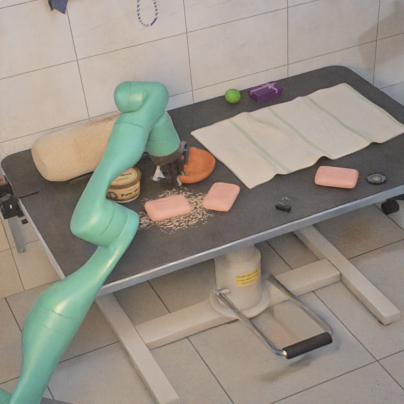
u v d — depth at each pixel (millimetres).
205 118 2216
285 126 2156
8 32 2029
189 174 2004
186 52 2286
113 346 2375
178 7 2188
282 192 1940
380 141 2071
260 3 2290
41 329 1478
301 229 2656
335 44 2496
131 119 1621
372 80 2654
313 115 2189
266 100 2270
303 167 2005
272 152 2065
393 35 2573
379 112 2183
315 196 1921
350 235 2703
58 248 1824
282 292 2284
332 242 2681
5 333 2440
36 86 2154
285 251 2659
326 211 1879
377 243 2665
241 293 2319
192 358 2323
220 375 2269
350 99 2244
